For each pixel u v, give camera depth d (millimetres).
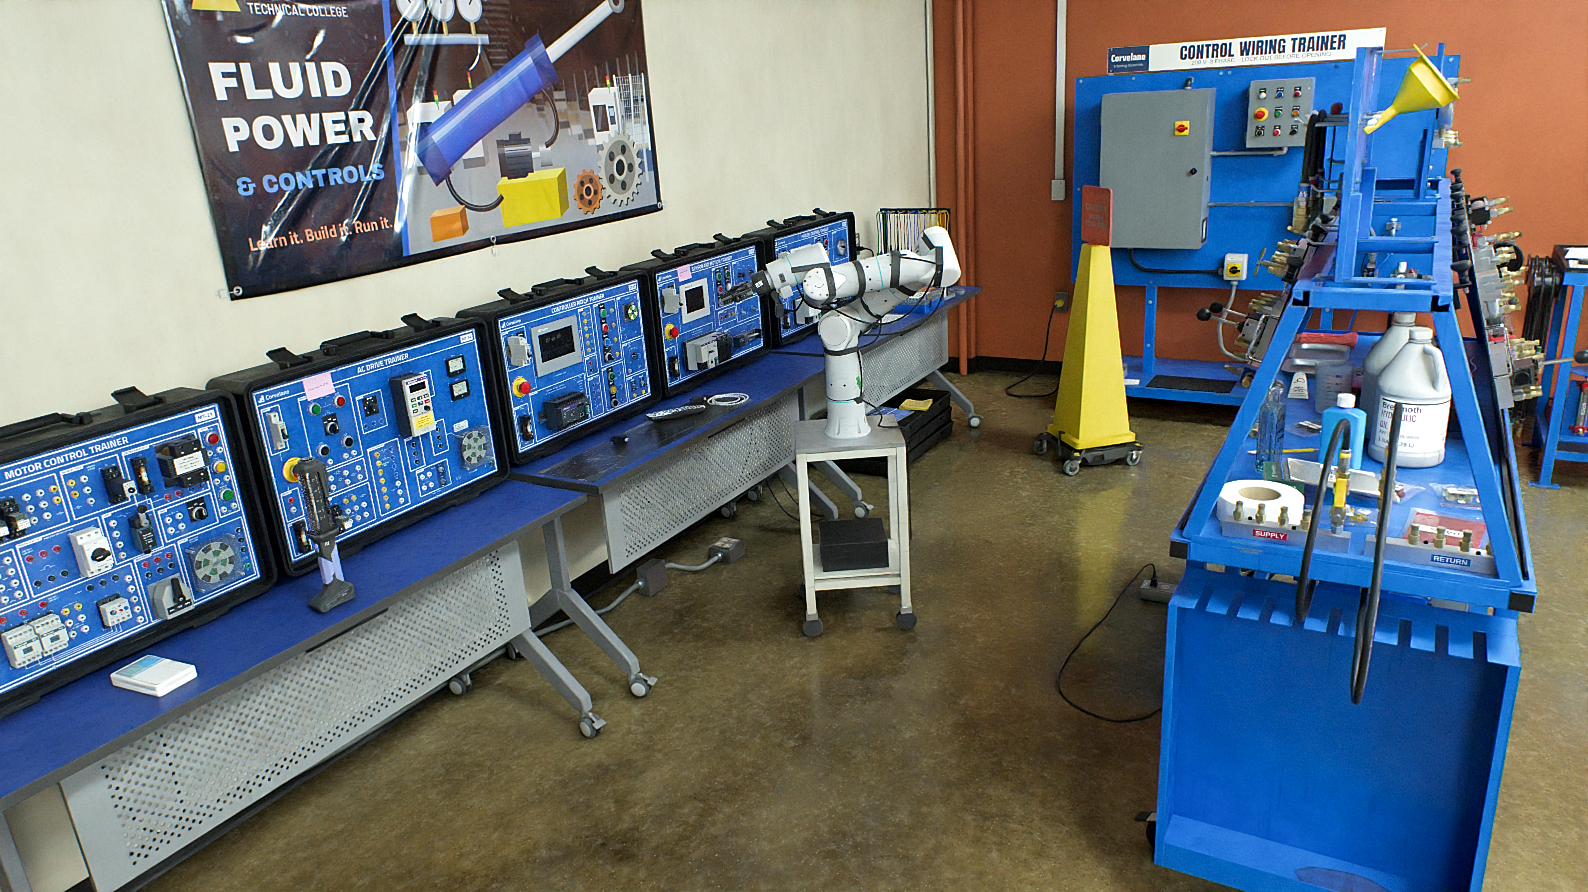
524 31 3451
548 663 3142
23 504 2027
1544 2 4804
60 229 2342
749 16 4549
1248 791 2353
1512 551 1780
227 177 2642
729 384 3999
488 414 3033
